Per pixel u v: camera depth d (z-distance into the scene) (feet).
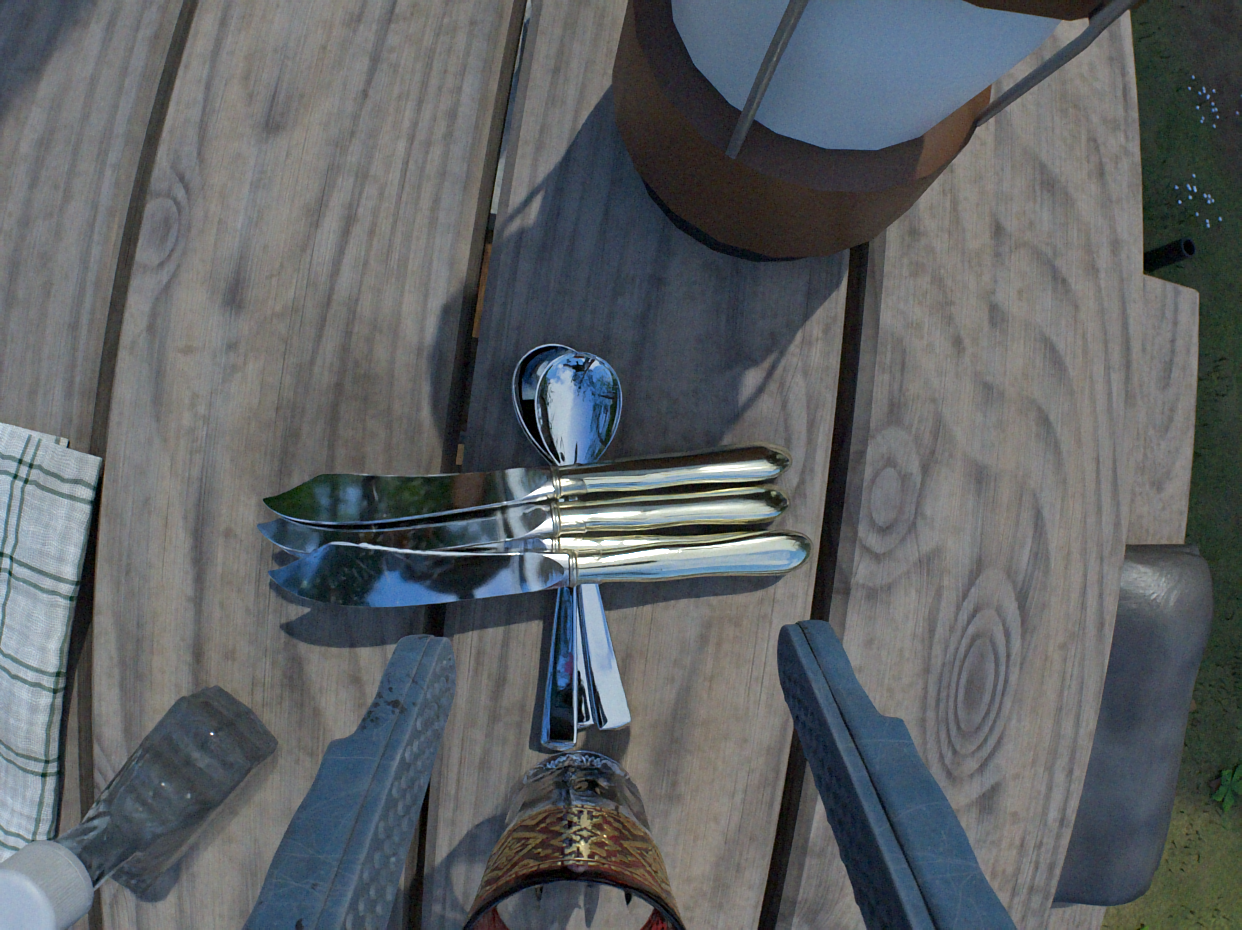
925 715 0.815
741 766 0.799
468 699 0.777
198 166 0.754
